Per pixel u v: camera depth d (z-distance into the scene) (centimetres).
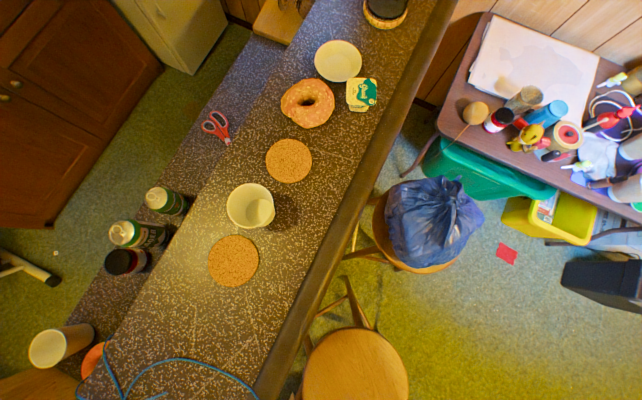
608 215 154.7
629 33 94.8
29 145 123.2
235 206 47.4
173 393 46.5
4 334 142.6
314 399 76.2
